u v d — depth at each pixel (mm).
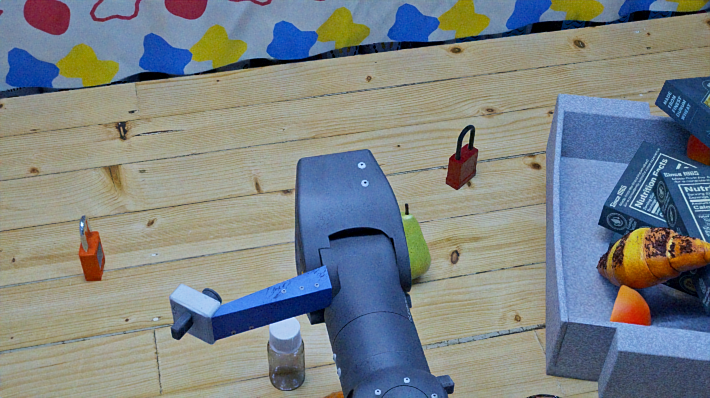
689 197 1082
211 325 683
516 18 1501
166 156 1292
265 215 1219
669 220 1093
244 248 1179
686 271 1096
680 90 1150
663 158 1178
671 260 1004
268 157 1295
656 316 1093
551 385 1048
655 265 1008
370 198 749
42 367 1050
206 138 1319
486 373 1057
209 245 1181
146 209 1222
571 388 1046
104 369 1050
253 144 1313
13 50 1342
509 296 1135
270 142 1316
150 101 1372
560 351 1023
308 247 732
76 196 1235
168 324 1095
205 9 1354
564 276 1132
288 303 698
